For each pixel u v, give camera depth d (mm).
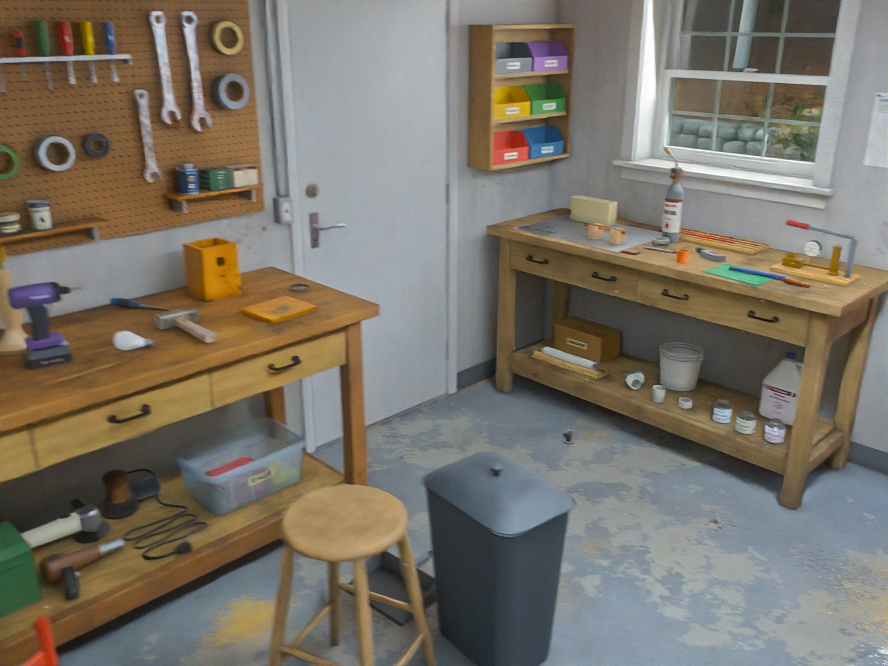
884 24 3134
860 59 3223
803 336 3092
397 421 4017
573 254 3772
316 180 3386
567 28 4061
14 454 2167
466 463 2467
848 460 3656
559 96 4174
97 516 2774
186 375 2466
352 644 2593
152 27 2738
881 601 2785
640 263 3468
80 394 2200
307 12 3159
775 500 3363
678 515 3262
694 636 2626
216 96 2928
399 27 3484
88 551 2618
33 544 2653
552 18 4137
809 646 2586
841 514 3269
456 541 2396
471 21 3759
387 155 3616
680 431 3615
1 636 2342
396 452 3732
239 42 2934
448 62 3724
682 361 3800
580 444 3802
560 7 4140
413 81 3613
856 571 2934
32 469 2211
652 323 4217
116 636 2627
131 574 2600
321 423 3745
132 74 2731
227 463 3092
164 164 2887
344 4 3266
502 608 2312
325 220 3470
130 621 2692
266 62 3089
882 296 3384
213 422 3332
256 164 3142
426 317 4051
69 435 2259
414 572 2278
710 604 2769
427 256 3949
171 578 2636
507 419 4037
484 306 4337
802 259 3295
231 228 3164
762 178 3626
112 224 2812
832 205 3436
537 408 4150
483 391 4338
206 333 2519
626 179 4114
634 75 3922
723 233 3815
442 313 4125
